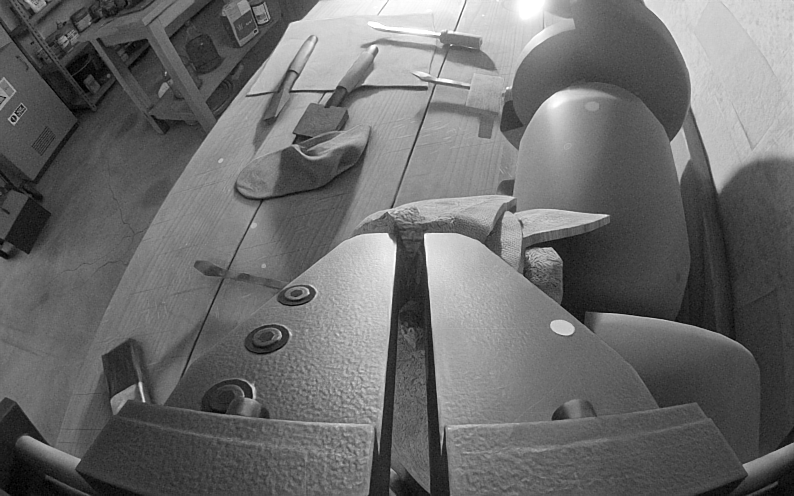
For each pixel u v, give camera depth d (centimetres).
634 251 15.4
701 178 26.6
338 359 5.5
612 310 16.2
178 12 126.6
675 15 33.8
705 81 28.1
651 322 10.5
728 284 21.9
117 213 163.7
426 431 12.3
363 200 40.3
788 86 15.7
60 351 128.9
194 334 34.5
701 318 22.8
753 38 19.2
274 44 221.7
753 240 20.3
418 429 13.0
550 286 10.2
